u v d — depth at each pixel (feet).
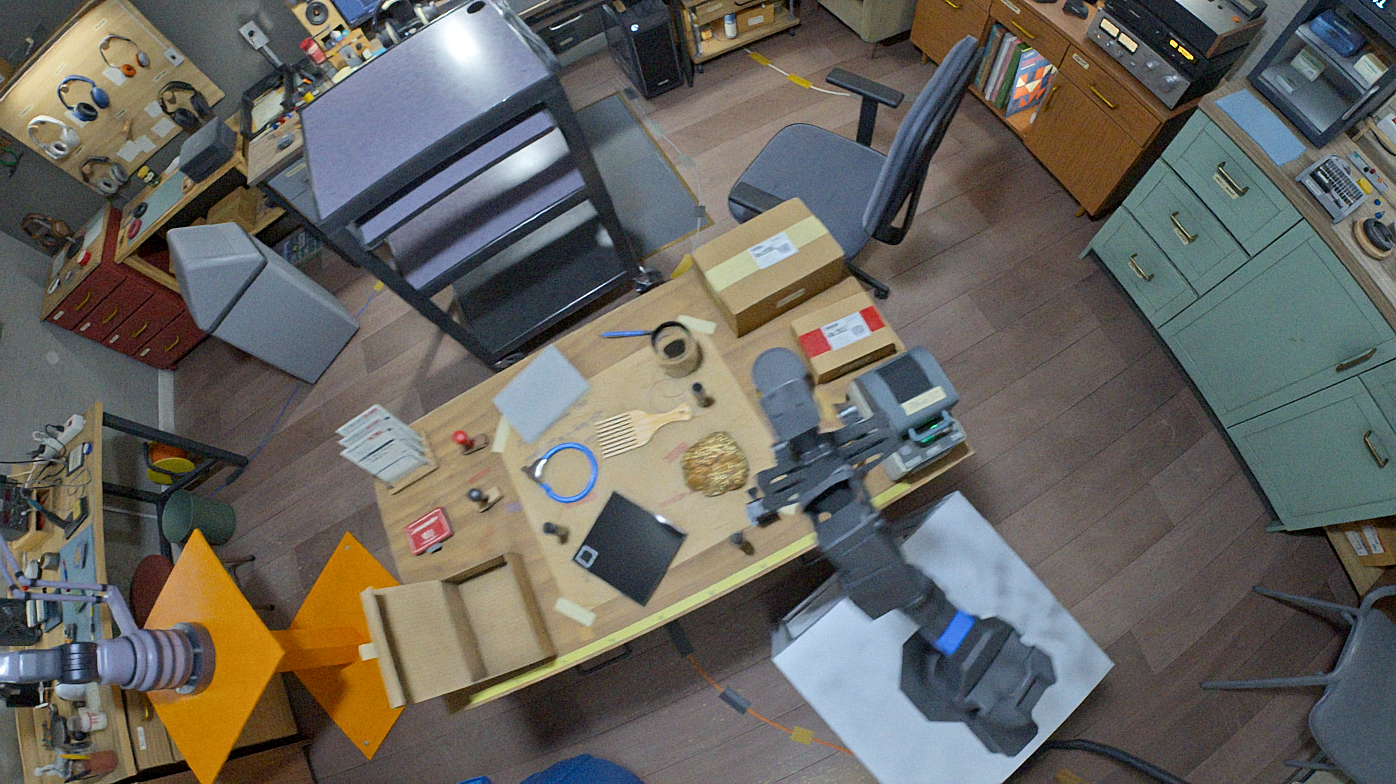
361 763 5.558
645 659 5.531
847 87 4.838
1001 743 2.548
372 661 5.918
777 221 3.269
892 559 1.408
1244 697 4.152
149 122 5.663
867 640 3.034
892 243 5.149
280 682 5.796
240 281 5.549
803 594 5.490
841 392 3.224
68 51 4.300
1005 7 5.242
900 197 3.772
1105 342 5.714
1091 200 5.695
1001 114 6.449
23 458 4.860
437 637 2.805
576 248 6.536
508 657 3.029
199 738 3.571
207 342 8.251
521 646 3.039
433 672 2.666
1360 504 3.350
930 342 6.102
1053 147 5.839
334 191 3.712
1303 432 3.805
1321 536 4.437
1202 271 4.352
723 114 7.701
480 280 6.642
